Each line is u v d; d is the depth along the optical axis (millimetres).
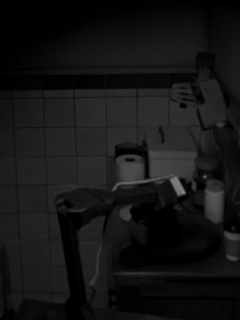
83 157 2547
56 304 1673
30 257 2667
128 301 1692
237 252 1677
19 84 2496
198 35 2410
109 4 2408
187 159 2164
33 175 2581
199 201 2019
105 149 2532
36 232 2638
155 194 1434
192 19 2398
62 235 1341
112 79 2464
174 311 1696
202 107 1384
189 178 2179
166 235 1687
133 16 2412
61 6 2423
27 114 2523
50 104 2506
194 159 2030
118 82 2465
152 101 2472
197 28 2404
